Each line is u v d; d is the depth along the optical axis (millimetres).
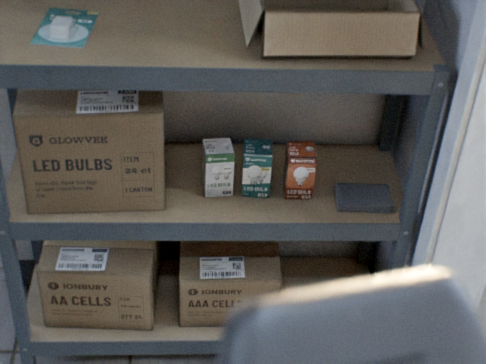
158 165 1704
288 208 1812
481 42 1398
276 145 1996
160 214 1774
